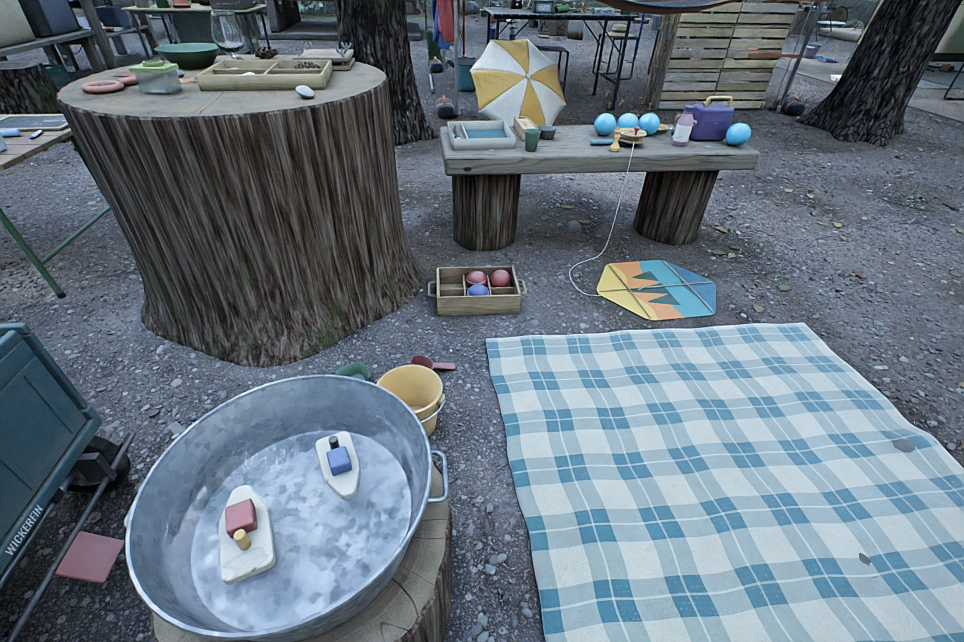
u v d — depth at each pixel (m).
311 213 1.330
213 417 0.805
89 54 4.754
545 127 1.978
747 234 2.282
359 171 1.388
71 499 1.108
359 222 1.467
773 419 1.340
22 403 0.805
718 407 1.373
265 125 1.146
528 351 1.552
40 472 0.834
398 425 0.853
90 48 4.723
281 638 0.614
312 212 1.330
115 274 1.887
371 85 1.383
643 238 2.224
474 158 1.763
